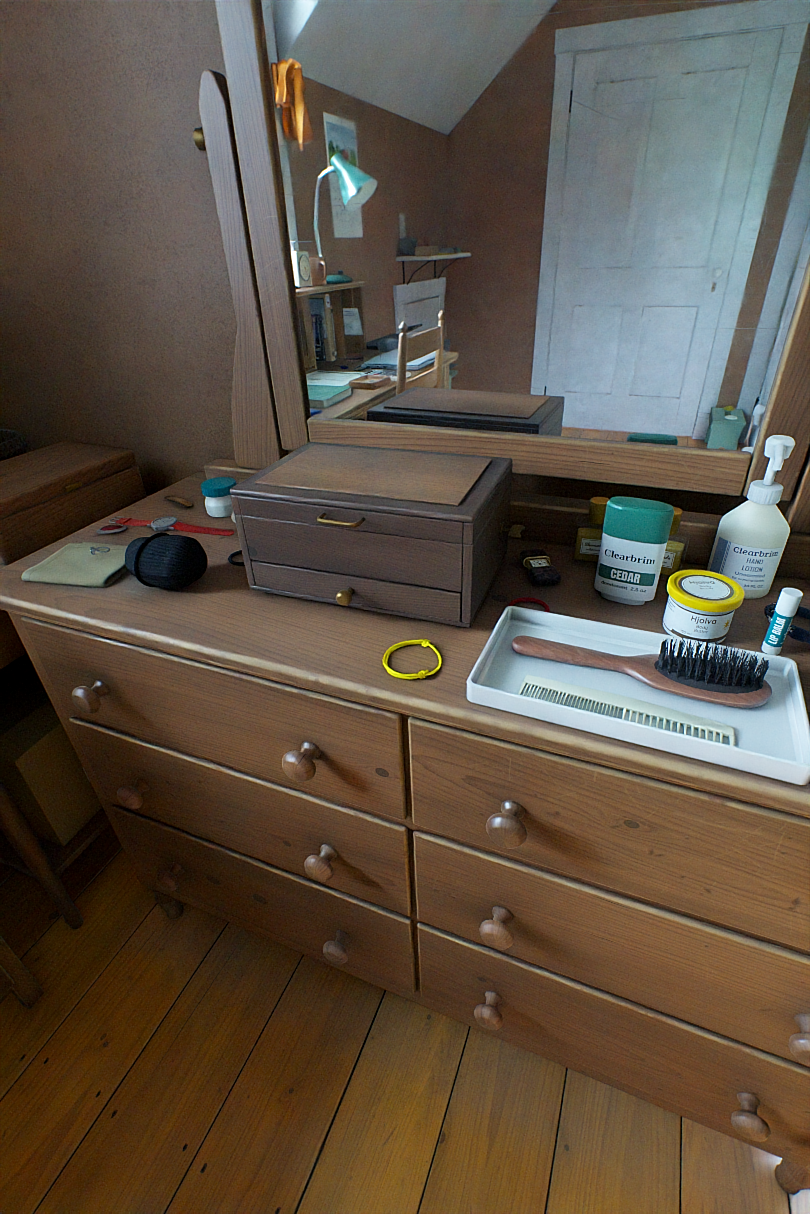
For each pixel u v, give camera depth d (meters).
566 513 0.745
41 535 0.921
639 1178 0.826
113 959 1.107
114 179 0.880
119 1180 0.839
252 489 0.609
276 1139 0.874
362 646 0.592
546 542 0.777
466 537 0.545
